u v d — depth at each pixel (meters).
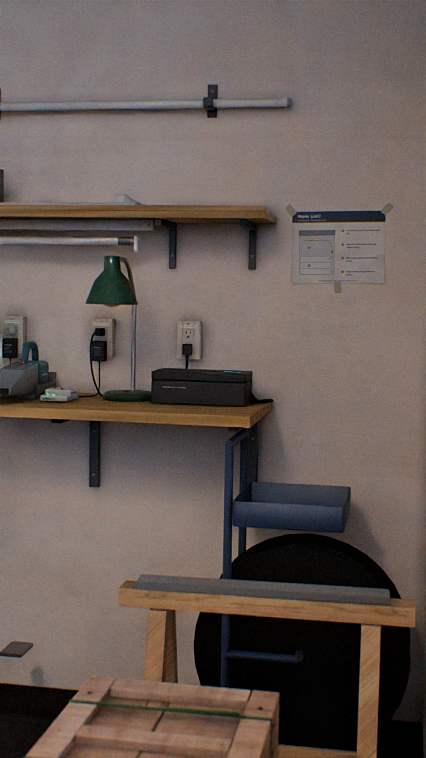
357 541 3.170
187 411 2.845
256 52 3.115
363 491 3.155
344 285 3.118
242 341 3.190
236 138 3.146
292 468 3.191
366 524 3.161
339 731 2.840
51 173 3.263
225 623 2.815
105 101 3.166
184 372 3.007
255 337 3.181
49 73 3.240
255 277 3.167
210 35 3.137
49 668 3.392
